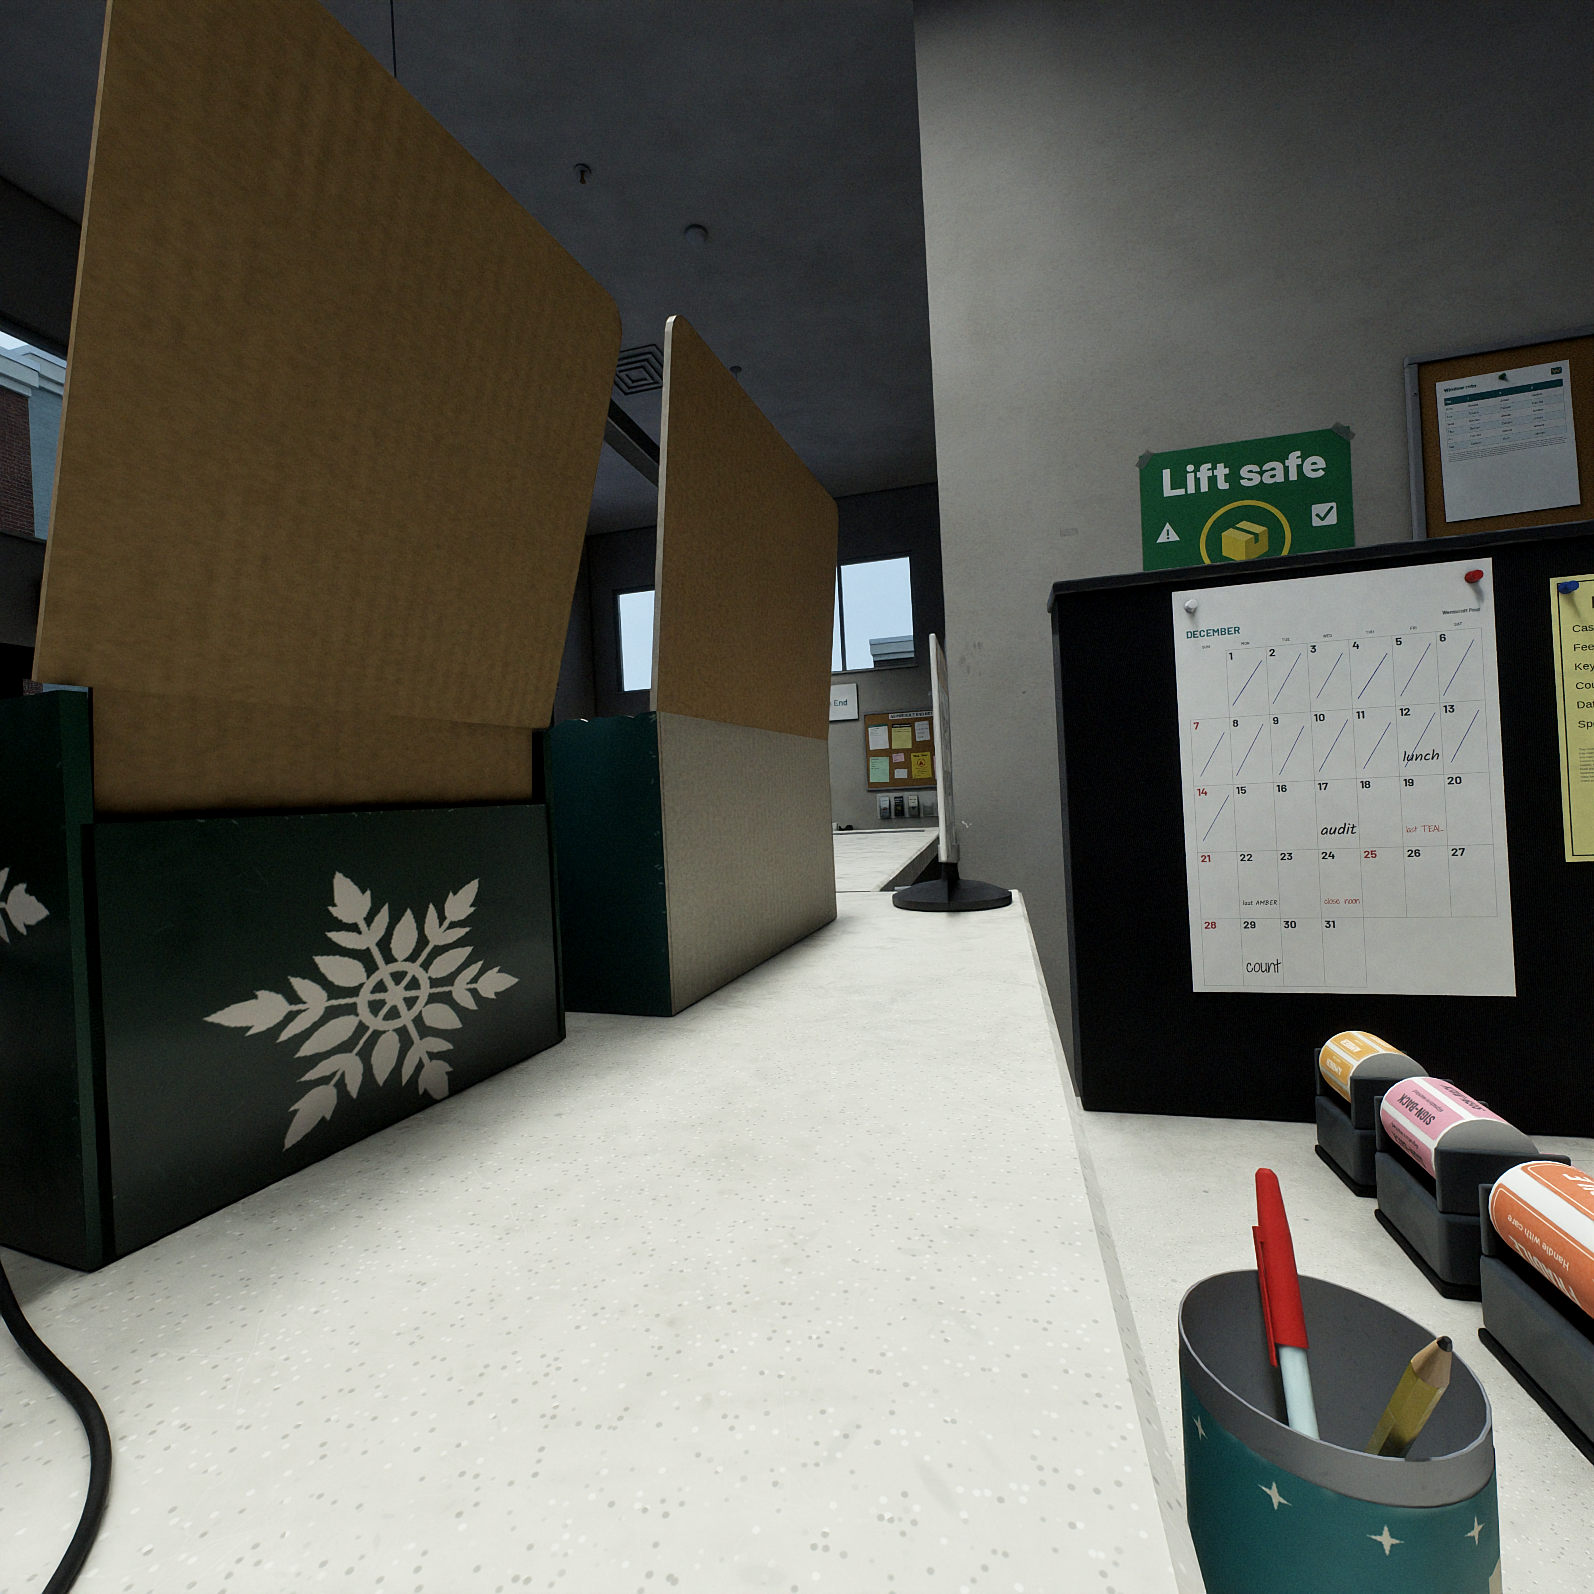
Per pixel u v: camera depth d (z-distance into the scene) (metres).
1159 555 1.625
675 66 3.422
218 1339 0.143
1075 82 1.657
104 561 0.170
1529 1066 0.560
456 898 0.265
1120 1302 0.143
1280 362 1.562
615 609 9.291
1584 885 0.550
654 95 3.557
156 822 0.182
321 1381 0.131
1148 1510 0.100
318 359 0.200
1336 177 1.533
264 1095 0.202
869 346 5.650
